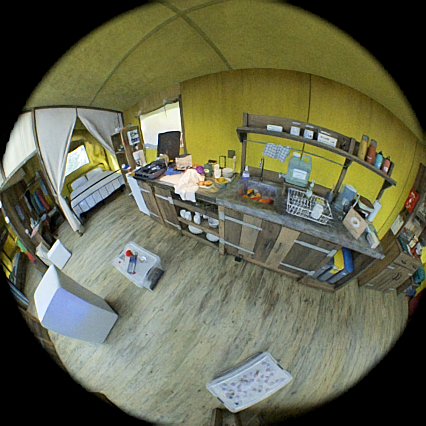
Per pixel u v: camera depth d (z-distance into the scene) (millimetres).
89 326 481
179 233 1928
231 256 1606
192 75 935
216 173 1327
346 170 772
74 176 2495
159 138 1751
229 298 1189
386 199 607
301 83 611
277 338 786
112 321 779
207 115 1268
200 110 1259
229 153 1458
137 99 1399
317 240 814
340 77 313
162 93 1260
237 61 646
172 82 1063
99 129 1555
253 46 408
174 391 320
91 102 970
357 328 476
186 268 1481
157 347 719
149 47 367
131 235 1883
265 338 809
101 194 2325
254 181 1297
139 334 791
